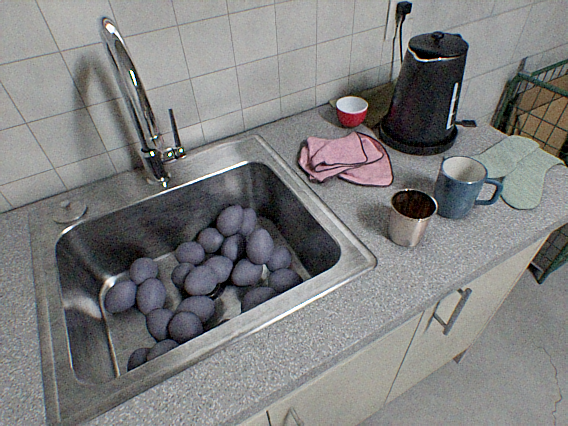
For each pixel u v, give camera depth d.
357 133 0.884
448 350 1.153
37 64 0.650
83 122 0.747
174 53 0.753
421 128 0.817
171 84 0.788
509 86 1.422
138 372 0.525
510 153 0.818
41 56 0.646
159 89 0.782
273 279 0.769
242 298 0.802
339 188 0.785
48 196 0.804
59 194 0.822
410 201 0.673
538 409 1.291
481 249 0.655
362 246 0.666
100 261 0.814
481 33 1.193
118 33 0.499
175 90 0.801
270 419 0.695
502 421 1.270
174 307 0.794
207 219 0.898
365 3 0.903
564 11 1.345
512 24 1.243
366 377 0.857
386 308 0.582
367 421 1.288
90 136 0.771
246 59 0.838
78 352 0.582
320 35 0.896
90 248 0.784
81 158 0.789
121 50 0.490
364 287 0.611
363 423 1.284
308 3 0.831
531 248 0.889
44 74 0.664
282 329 0.564
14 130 0.695
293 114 1.012
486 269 0.657
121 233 0.802
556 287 1.628
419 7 1.004
